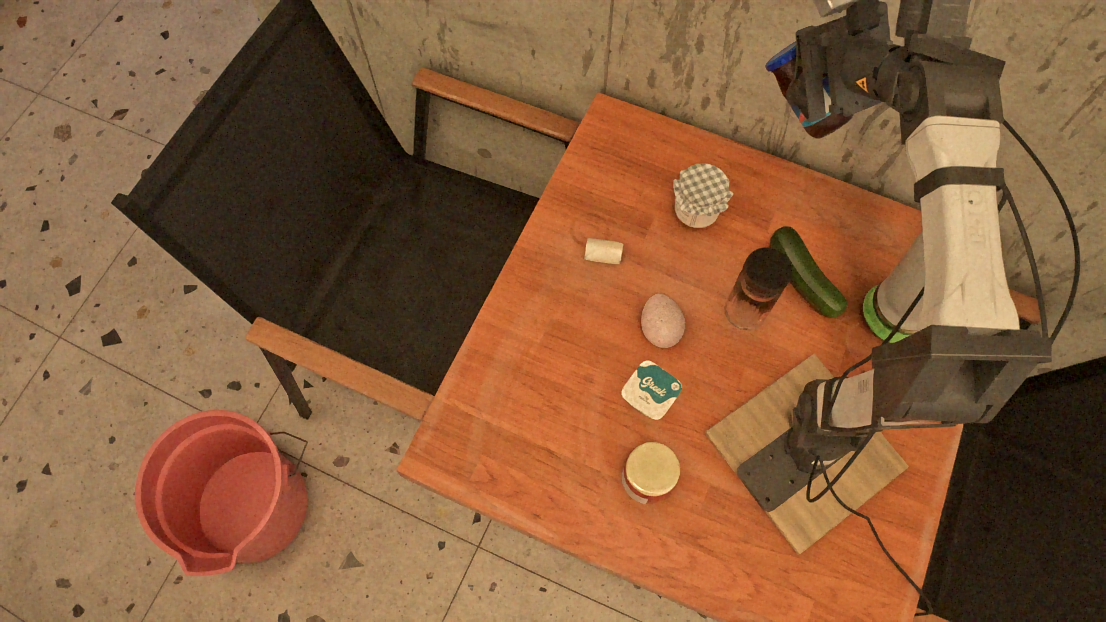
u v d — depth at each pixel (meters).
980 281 0.588
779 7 0.975
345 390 1.837
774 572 0.958
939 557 1.270
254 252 1.310
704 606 0.942
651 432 1.032
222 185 1.215
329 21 1.423
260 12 1.491
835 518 0.975
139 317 1.916
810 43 0.778
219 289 1.255
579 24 1.159
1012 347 0.568
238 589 1.651
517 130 1.480
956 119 0.621
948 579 1.251
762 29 1.018
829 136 1.137
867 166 1.156
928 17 0.660
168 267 1.973
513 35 1.245
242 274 1.294
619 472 1.011
